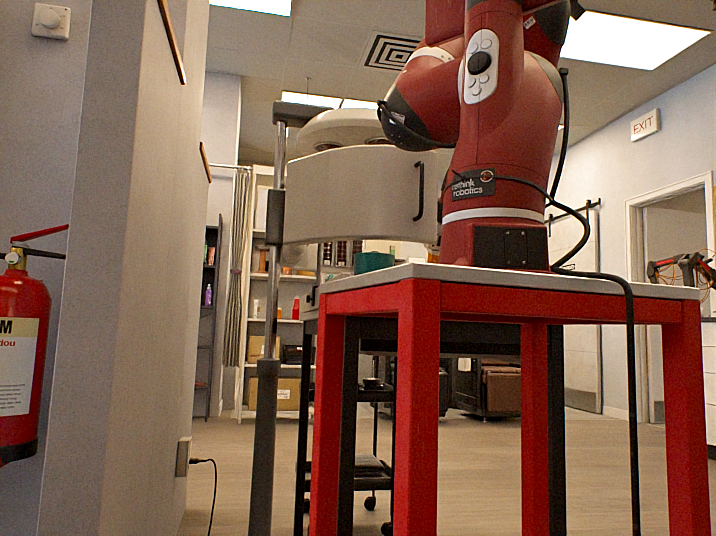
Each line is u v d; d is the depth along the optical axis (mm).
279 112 1462
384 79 4686
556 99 717
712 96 4244
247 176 4546
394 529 496
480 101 696
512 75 698
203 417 4287
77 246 862
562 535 1085
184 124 1469
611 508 2342
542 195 681
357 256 1112
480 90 698
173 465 1674
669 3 3510
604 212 5461
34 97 1300
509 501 2385
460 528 2029
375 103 5159
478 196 665
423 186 1103
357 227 1127
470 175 676
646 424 4765
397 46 4113
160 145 1134
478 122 690
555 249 6196
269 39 4106
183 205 1543
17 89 1294
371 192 1131
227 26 3952
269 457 1368
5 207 1259
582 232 5706
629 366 542
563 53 4142
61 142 1300
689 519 606
